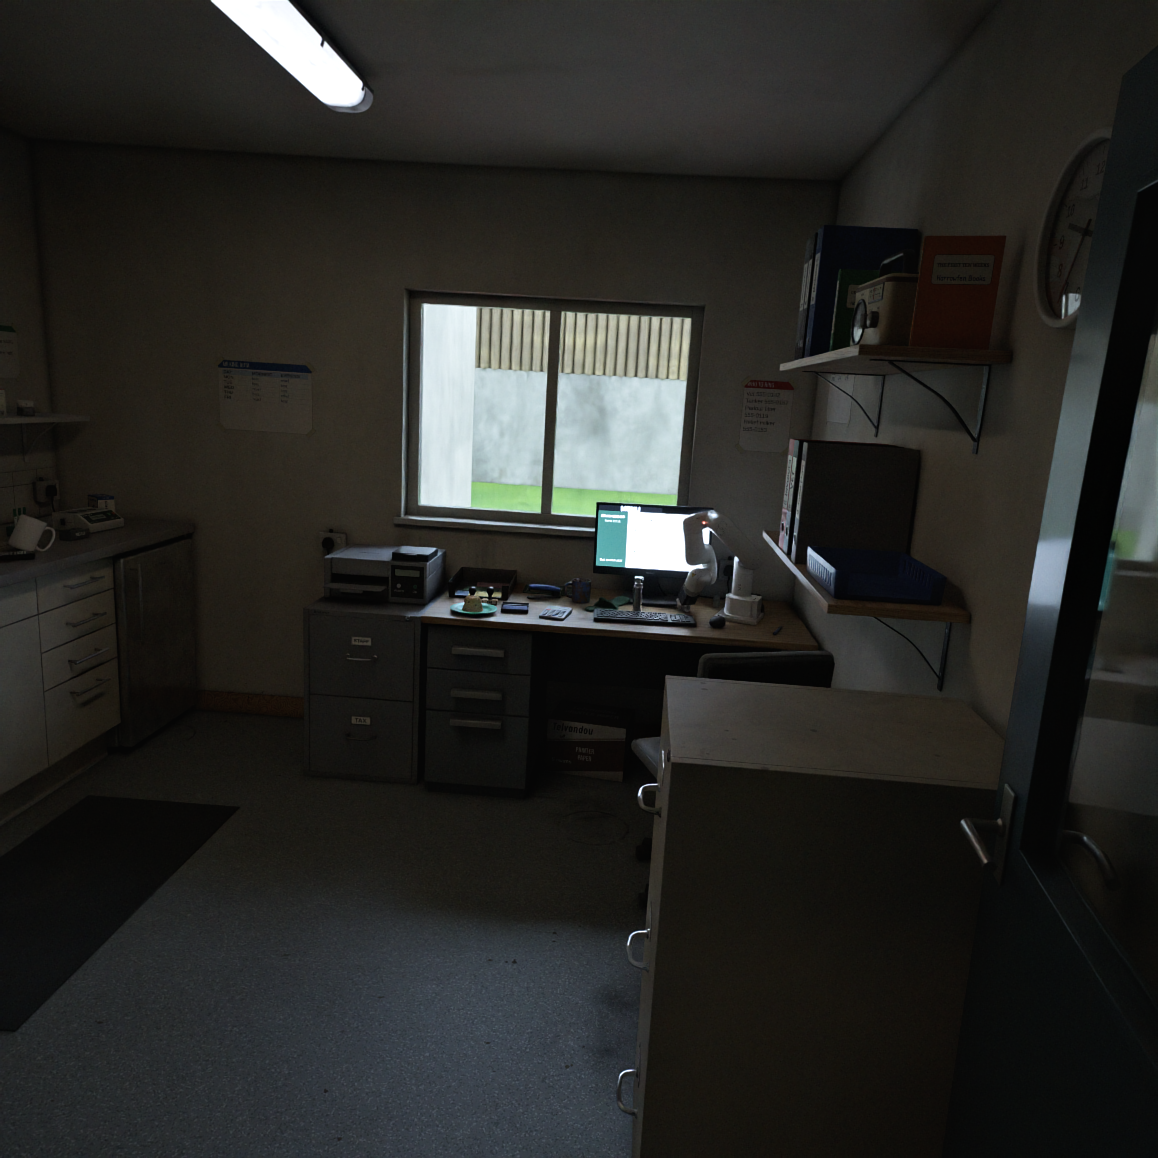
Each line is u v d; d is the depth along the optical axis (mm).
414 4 2224
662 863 1518
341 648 3563
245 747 3937
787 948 1523
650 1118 1610
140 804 3368
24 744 3168
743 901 1511
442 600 3672
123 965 2476
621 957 2622
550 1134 1994
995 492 1834
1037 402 1672
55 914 2679
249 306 3941
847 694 1870
